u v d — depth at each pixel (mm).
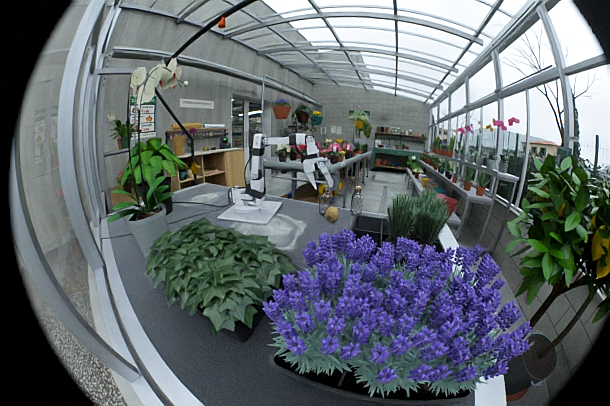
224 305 142
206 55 2359
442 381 56
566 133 345
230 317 141
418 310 87
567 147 357
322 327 106
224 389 90
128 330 97
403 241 157
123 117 1325
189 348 127
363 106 6318
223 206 601
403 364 74
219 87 2936
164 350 105
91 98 207
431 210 295
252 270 204
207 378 96
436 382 57
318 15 1799
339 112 6736
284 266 238
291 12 1885
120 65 940
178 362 99
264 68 4009
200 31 300
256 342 169
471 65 1798
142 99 221
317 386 91
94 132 902
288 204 677
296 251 390
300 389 111
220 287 152
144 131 1740
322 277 131
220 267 175
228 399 79
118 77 1001
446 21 1197
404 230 318
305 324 86
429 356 57
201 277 156
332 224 528
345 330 104
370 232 389
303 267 337
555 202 151
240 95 3597
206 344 144
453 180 1780
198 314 180
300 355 91
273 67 3937
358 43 2712
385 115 6101
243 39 2931
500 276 990
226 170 2972
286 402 92
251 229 474
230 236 251
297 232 475
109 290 240
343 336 110
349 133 6820
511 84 914
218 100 3015
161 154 466
